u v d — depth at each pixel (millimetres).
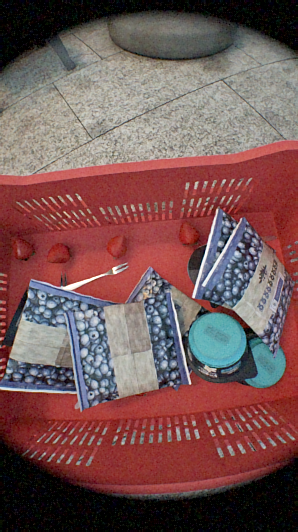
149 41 537
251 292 293
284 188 353
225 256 303
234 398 360
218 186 333
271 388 362
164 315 345
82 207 355
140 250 429
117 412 357
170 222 443
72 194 314
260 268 312
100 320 324
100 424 352
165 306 349
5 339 302
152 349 330
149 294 388
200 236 435
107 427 351
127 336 327
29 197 306
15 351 291
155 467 221
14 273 421
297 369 369
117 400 363
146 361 326
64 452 266
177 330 348
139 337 330
